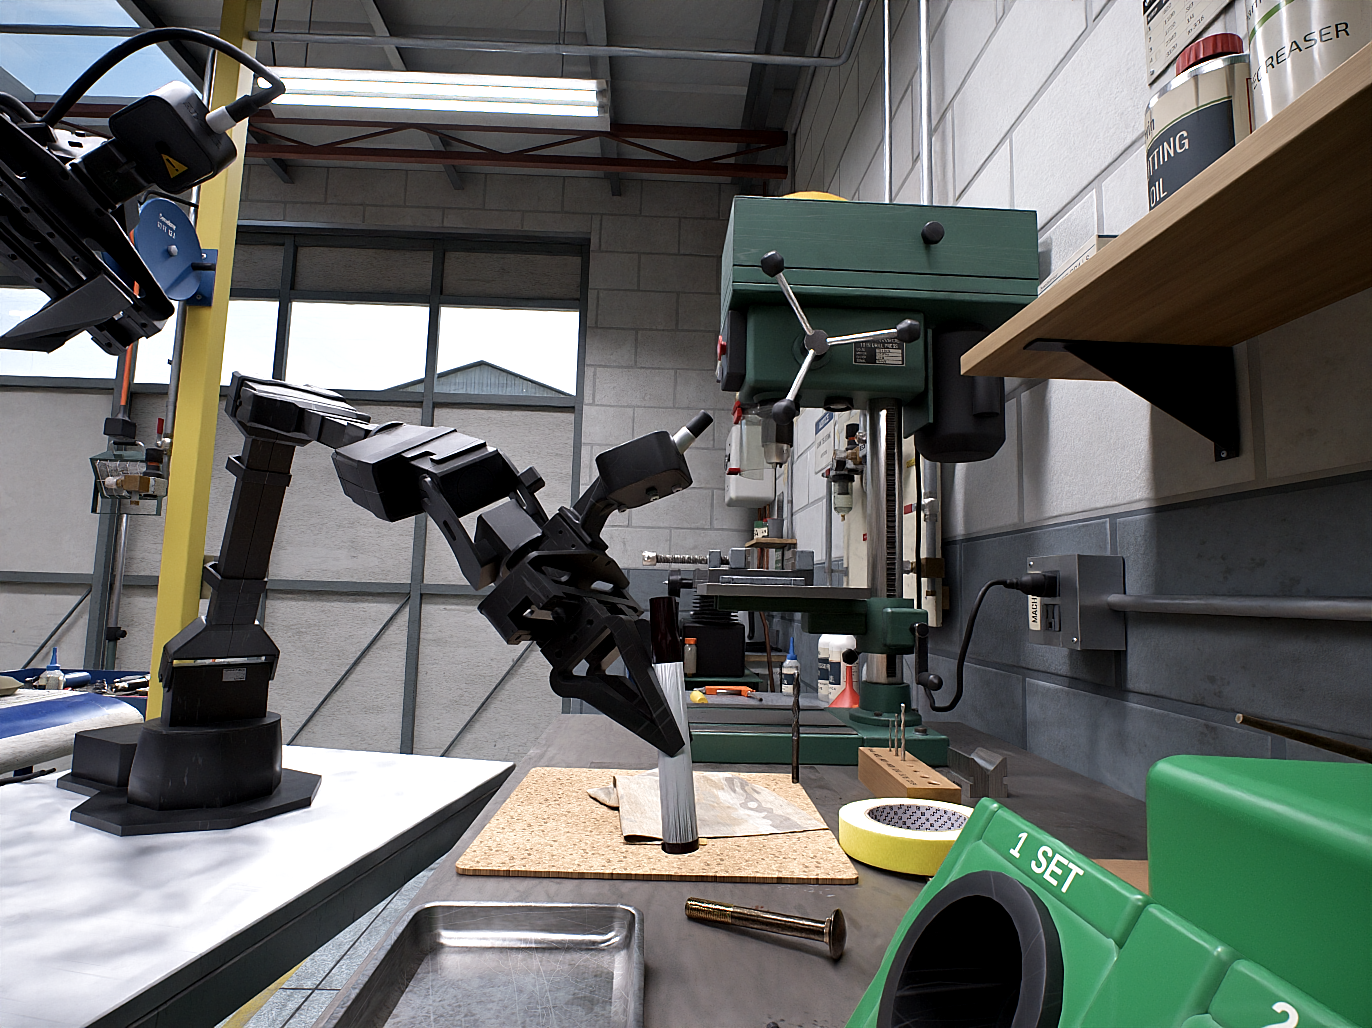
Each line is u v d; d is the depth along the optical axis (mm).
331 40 1726
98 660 3290
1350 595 507
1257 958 170
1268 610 553
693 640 1957
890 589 923
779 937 406
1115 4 799
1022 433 989
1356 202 390
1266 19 419
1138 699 733
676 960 378
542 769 751
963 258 912
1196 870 190
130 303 390
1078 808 673
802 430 2535
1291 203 394
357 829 648
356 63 2852
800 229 908
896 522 937
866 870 509
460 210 3536
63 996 373
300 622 3415
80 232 398
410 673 3370
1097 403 818
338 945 2096
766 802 650
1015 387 1010
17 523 3355
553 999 335
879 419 953
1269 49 417
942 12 1320
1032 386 966
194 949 427
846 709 1014
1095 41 836
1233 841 178
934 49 1355
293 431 587
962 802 685
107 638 2199
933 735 838
